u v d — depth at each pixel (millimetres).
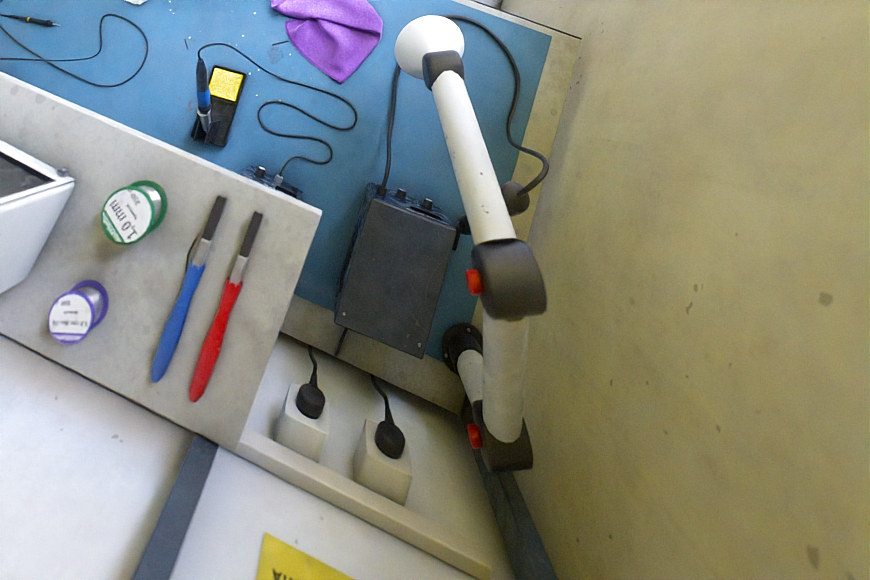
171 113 894
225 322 499
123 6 948
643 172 660
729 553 388
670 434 478
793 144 461
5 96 576
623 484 510
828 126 435
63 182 517
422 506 580
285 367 744
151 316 512
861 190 390
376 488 555
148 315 512
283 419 576
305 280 817
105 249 530
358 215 821
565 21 1123
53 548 390
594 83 882
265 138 876
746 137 516
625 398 549
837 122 428
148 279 521
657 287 562
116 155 553
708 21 641
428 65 645
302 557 461
